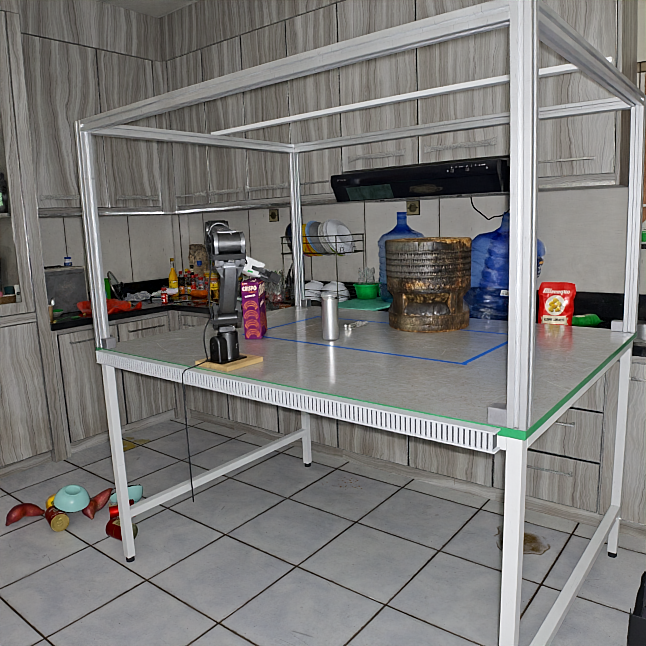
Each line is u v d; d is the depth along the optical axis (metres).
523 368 1.077
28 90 3.194
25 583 2.083
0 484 2.947
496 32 2.472
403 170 2.730
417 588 1.990
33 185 3.005
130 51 3.692
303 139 3.229
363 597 1.955
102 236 4.021
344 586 2.022
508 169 2.548
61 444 3.239
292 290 3.779
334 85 3.042
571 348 1.757
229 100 3.539
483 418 1.176
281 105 3.289
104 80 3.561
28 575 2.137
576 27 2.269
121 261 4.157
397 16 2.751
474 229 3.050
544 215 2.810
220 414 3.661
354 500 2.661
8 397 2.983
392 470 2.930
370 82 2.904
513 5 0.981
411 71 2.754
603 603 1.849
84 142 1.941
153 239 4.362
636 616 1.595
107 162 3.628
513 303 1.070
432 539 2.301
